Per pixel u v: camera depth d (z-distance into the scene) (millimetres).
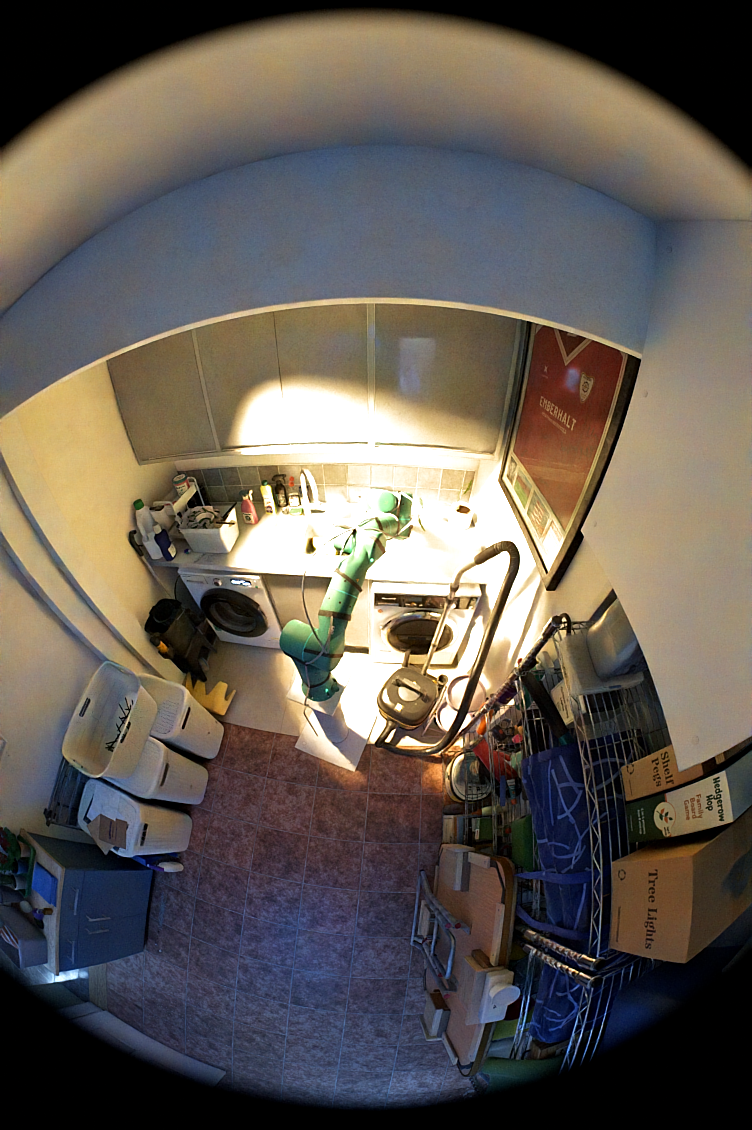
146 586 1733
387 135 114
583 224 164
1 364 262
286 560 1704
